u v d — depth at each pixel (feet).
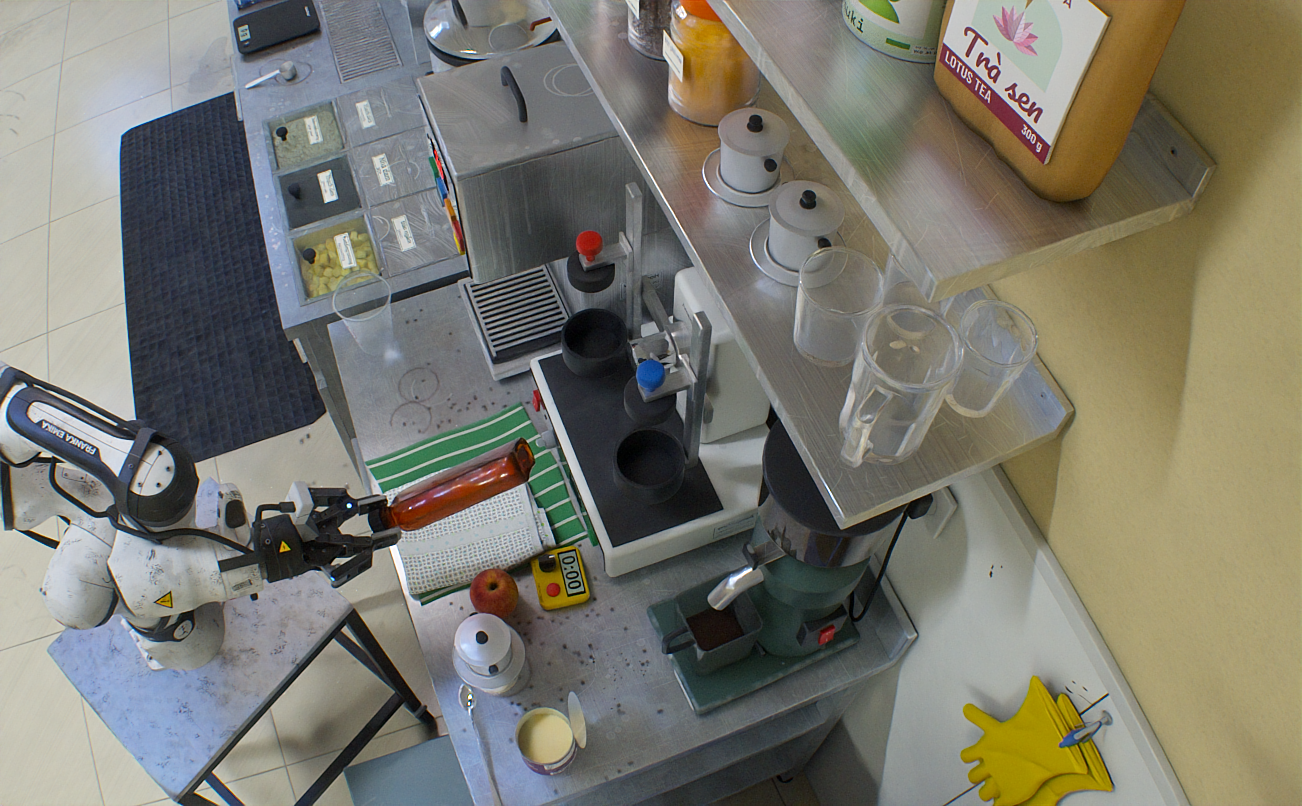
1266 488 2.028
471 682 4.081
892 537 4.167
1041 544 3.064
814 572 3.729
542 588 4.556
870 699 5.034
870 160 1.986
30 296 9.131
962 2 1.862
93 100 10.862
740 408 4.533
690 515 4.493
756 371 2.937
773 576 3.767
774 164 3.119
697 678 4.299
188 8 11.864
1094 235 1.915
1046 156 1.826
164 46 11.405
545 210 4.339
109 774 6.552
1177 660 2.522
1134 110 1.677
